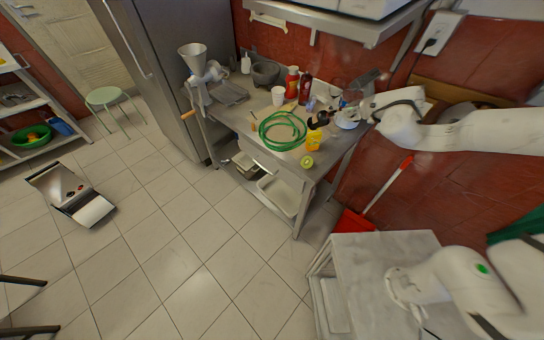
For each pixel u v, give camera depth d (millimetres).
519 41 658
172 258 1519
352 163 1405
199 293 1377
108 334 1265
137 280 1436
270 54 1356
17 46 1965
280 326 1262
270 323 1272
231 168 1779
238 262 1491
